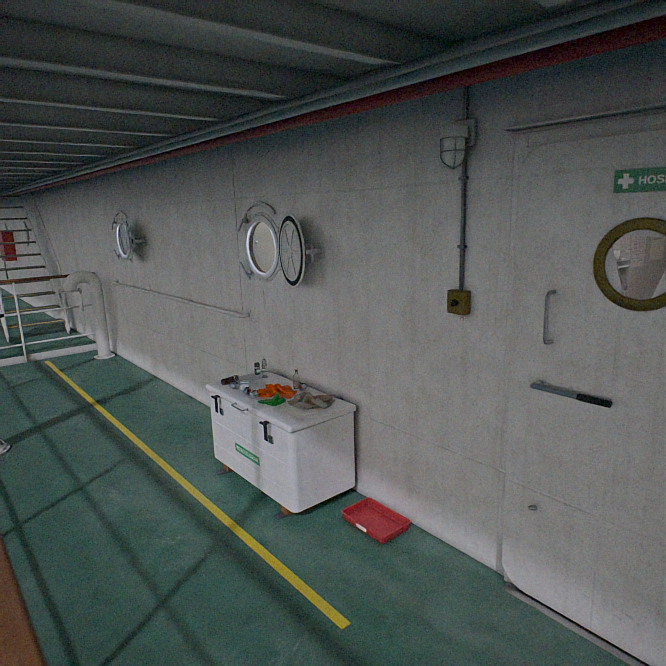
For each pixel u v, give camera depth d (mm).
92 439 4211
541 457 2196
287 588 2468
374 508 3104
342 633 2195
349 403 3138
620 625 2048
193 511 3138
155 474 3605
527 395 2199
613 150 1787
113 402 5048
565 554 2183
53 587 2523
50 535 2941
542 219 2023
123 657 2108
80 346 6968
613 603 2055
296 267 3172
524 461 2264
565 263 1981
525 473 2270
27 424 4564
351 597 2398
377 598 2387
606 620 2090
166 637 2202
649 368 1812
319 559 2668
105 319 6629
